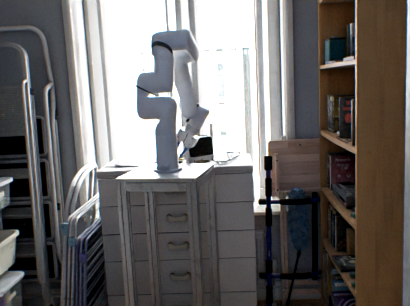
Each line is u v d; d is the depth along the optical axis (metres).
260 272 2.756
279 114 2.895
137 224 2.450
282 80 2.956
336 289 2.546
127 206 1.995
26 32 2.784
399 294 1.999
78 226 2.960
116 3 2.848
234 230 2.442
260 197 3.142
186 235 2.450
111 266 2.492
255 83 2.939
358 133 1.899
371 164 1.917
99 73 2.949
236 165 2.385
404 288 1.123
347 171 2.618
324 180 2.725
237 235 2.439
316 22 2.712
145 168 2.189
